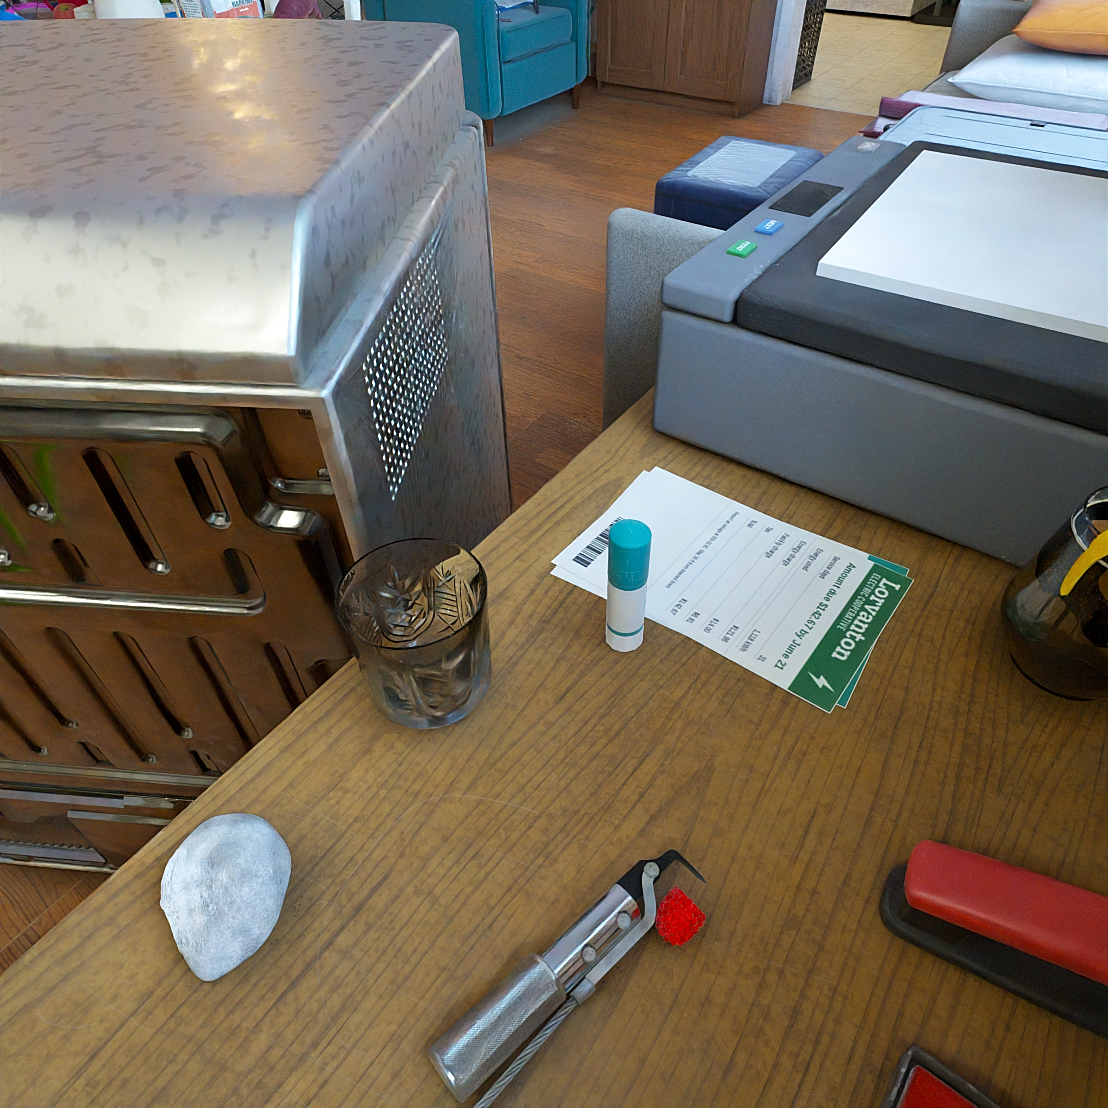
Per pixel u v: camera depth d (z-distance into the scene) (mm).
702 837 415
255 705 784
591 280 2566
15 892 1152
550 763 449
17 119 626
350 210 558
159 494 588
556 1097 333
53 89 692
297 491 593
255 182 511
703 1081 337
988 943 367
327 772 447
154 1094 337
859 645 504
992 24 2280
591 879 400
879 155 755
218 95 666
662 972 368
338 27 858
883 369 523
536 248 2757
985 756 446
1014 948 350
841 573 551
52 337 496
